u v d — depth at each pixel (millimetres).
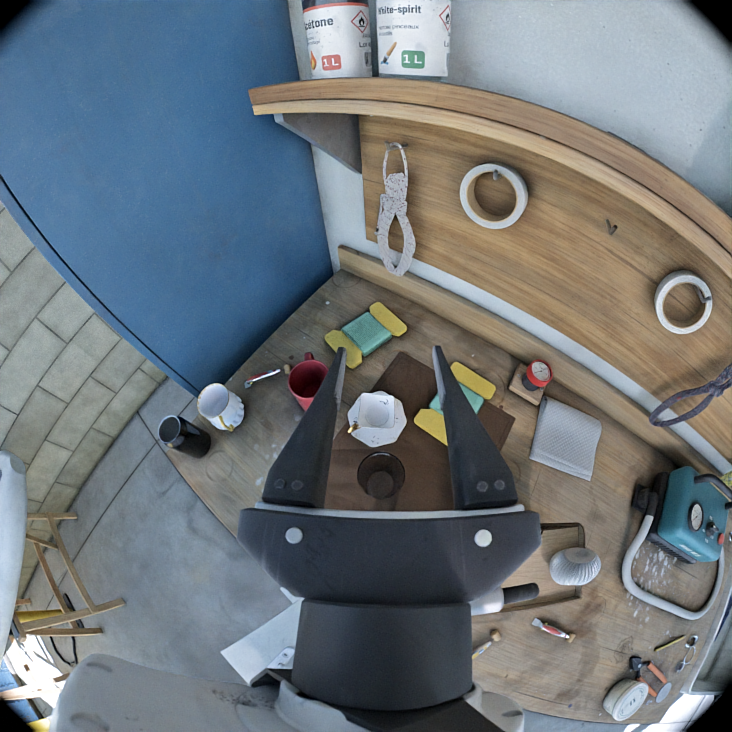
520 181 302
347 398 593
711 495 264
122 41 120
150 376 1538
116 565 1032
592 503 429
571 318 437
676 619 211
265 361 652
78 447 1186
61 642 609
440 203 447
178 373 551
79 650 630
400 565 72
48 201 186
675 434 391
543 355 548
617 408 482
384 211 492
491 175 348
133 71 168
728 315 186
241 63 276
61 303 855
